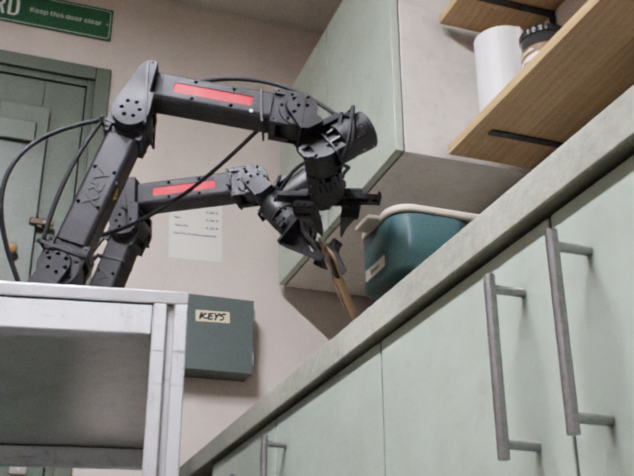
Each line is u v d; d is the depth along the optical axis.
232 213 2.657
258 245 2.645
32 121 2.526
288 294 2.618
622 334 0.654
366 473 1.055
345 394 1.150
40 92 2.606
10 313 1.062
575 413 0.639
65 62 2.649
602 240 0.690
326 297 2.654
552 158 0.751
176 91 1.437
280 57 2.920
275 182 1.755
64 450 1.832
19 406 1.549
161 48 2.788
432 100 1.967
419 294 0.959
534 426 0.744
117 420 1.643
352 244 2.321
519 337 0.783
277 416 1.426
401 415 0.986
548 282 0.752
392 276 1.538
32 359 1.303
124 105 1.398
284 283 2.569
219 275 2.571
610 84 1.668
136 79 1.418
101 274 1.737
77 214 1.339
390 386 1.023
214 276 2.565
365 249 1.631
